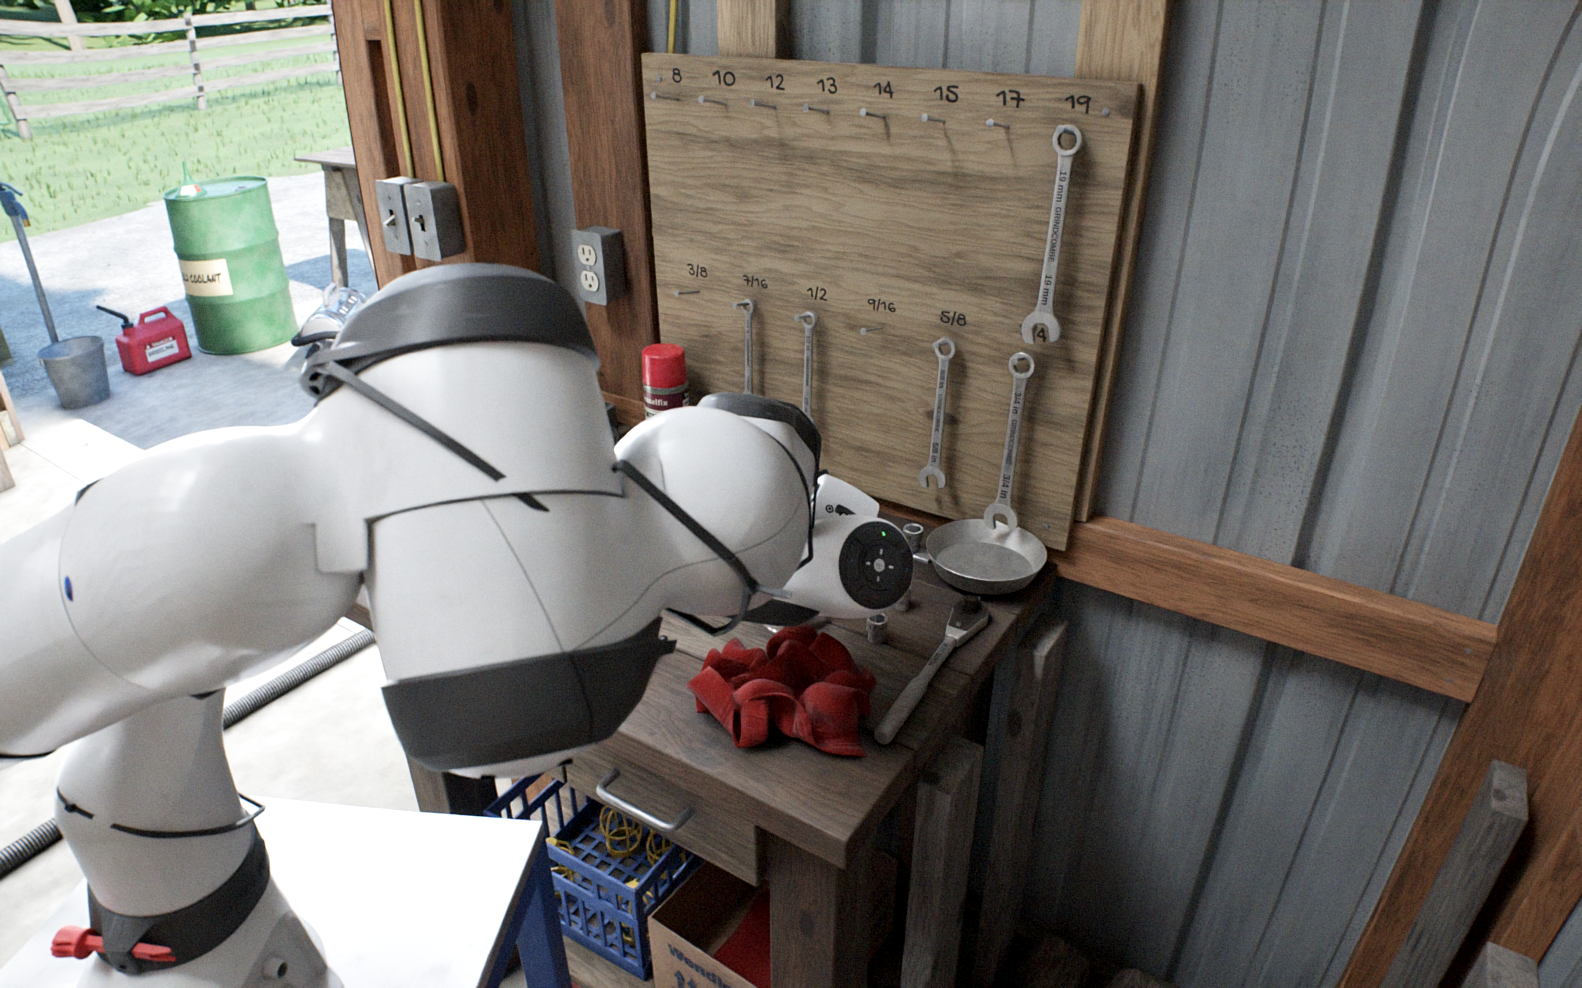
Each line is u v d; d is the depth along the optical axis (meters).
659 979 1.461
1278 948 1.400
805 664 1.037
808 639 1.061
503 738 0.374
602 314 1.569
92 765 0.583
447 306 0.389
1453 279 0.950
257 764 2.170
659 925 1.393
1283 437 1.113
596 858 1.698
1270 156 1.002
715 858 1.113
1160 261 1.108
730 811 0.961
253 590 0.362
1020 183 1.104
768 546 0.460
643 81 1.324
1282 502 1.143
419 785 1.515
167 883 0.598
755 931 1.554
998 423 1.242
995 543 1.305
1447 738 1.143
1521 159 0.876
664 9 1.324
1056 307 1.140
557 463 0.392
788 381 1.398
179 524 0.352
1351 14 0.903
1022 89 1.060
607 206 1.470
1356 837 1.260
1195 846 1.410
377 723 2.295
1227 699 1.287
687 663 1.105
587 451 0.406
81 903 0.773
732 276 1.376
